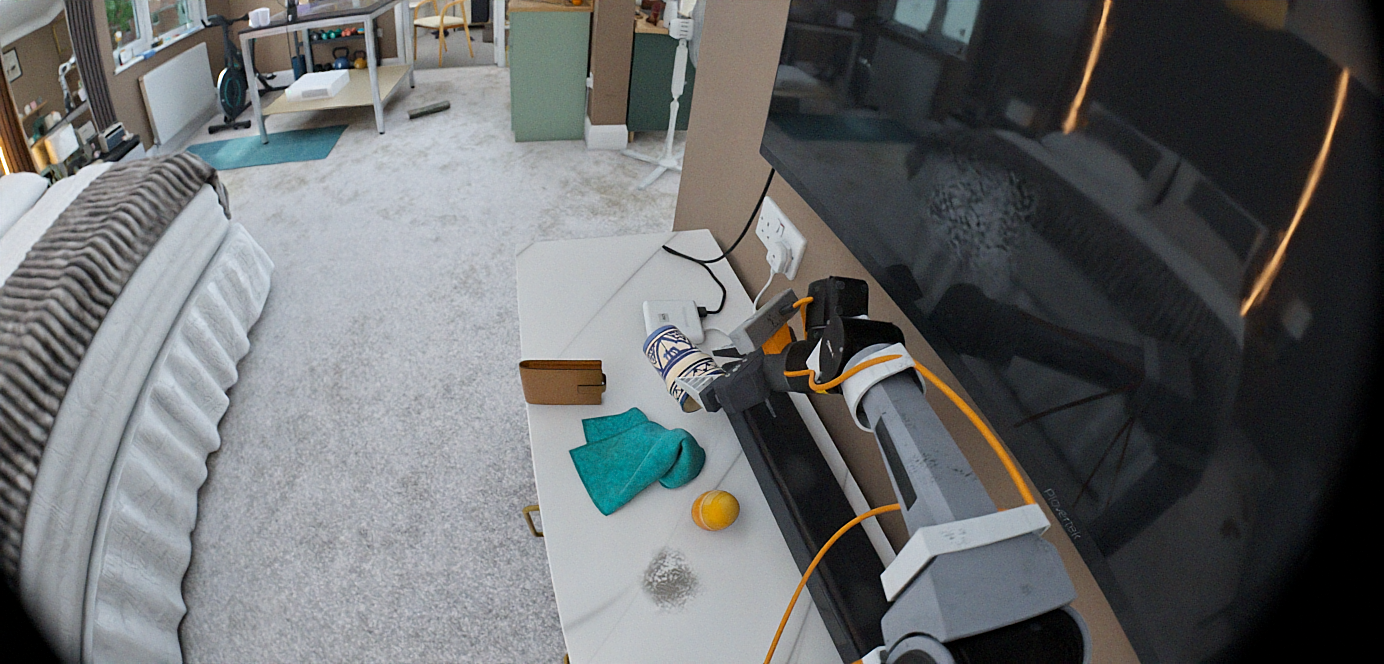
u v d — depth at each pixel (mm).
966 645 84
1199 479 86
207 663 309
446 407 1295
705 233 1045
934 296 334
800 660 324
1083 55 189
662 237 1015
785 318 446
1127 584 102
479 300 1728
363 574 766
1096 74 182
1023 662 65
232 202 1993
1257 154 80
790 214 765
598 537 462
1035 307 237
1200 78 111
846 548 406
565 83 2819
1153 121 147
